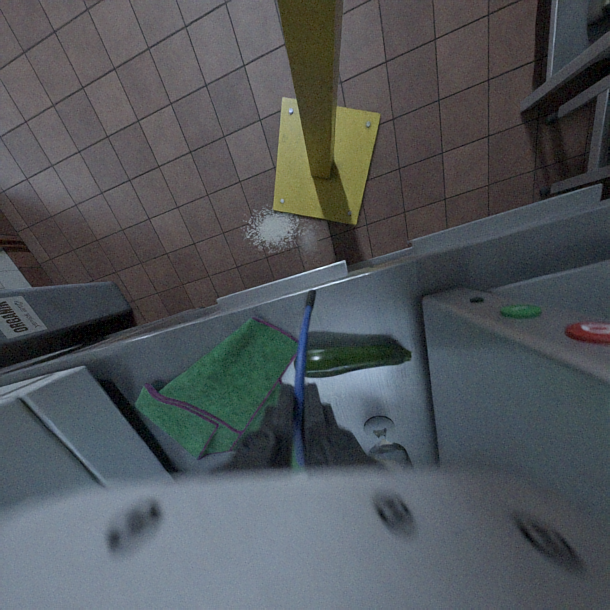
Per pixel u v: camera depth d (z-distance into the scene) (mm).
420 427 356
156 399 349
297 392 99
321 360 273
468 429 216
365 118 867
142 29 835
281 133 909
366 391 338
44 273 1258
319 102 492
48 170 1056
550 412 114
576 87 792
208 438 383
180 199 1053
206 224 1087
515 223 327
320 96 473
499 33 759
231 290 1208
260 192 1011
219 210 1057
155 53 859
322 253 1090
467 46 777
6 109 975
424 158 910
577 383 96
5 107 972
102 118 956
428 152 901
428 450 374
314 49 368
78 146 1006
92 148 1004
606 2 621
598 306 198
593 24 652
